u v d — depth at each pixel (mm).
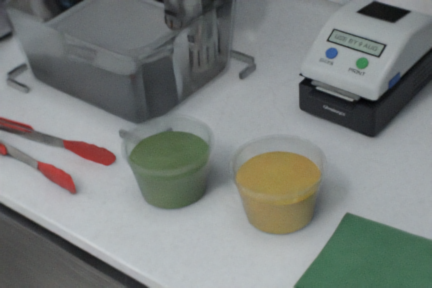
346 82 1149
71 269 1139
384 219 1045
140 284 1065
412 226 1032
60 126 1250
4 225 1204
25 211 1120
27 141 1227
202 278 990
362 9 1209
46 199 1122
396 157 1137
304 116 1225
